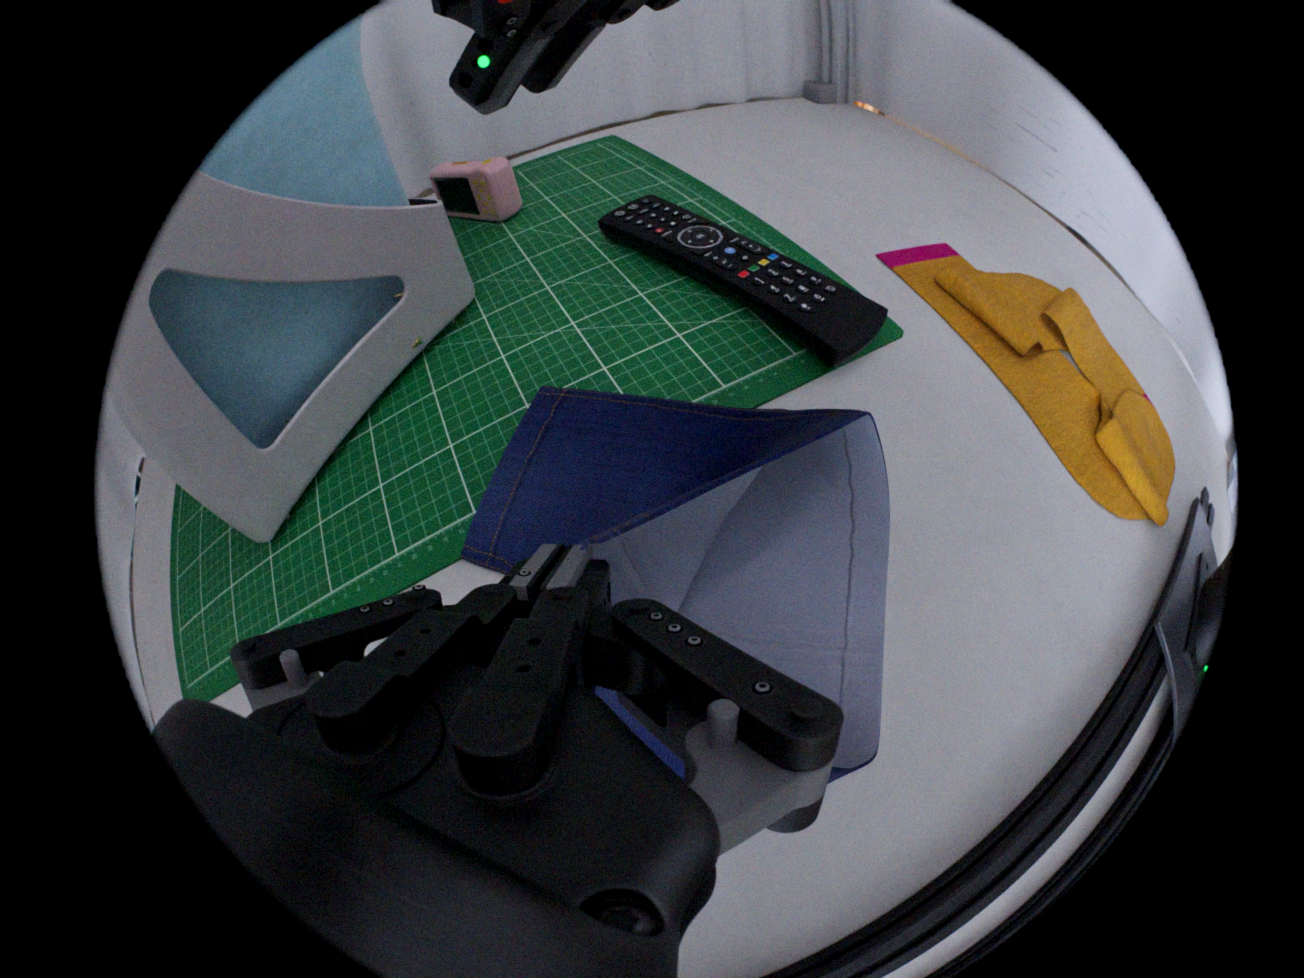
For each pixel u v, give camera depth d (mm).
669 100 522
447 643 82
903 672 192
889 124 511
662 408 262
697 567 213
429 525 243
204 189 88
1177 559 178
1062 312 275
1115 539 204
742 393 268
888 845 153
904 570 215
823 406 263
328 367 270
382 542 241
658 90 507
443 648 80
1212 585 112
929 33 319
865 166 420
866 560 214
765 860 158
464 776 53
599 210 382
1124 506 210
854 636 201
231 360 195
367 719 56
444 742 62
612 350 292
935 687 186
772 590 215
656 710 100
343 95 156
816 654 199
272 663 74
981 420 251
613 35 397
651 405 264
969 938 105
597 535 160
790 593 213
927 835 152
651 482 243
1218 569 109
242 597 229
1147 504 200
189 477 164
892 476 239
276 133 131
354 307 268
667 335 294
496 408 278
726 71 497
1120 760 135
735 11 396
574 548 150
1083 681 170
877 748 162
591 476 246
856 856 153
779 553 223
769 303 273
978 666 187
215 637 214
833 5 373
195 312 152
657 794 55
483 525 237
